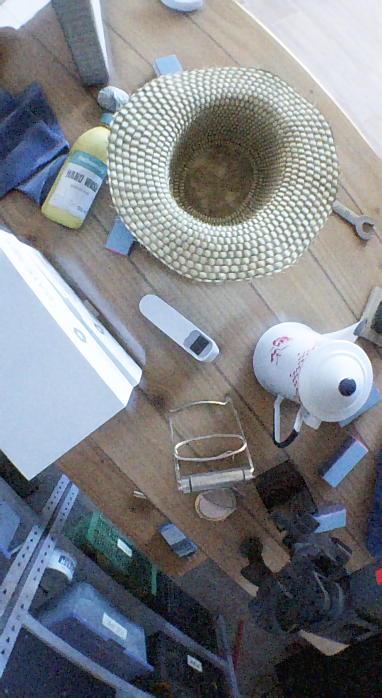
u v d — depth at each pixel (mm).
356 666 1230
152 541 1002
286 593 360
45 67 530
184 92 467
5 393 375
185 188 569
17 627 649
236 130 546
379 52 1279
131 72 542
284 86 474
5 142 517
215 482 412
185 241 495
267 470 631
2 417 378
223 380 609
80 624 867
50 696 557
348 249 598
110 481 974
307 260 596
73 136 550
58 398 380
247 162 570
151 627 1109
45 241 567
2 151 525
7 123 508
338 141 577
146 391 603
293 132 482
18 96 532
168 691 929
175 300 590
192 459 445
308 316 606
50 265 543
